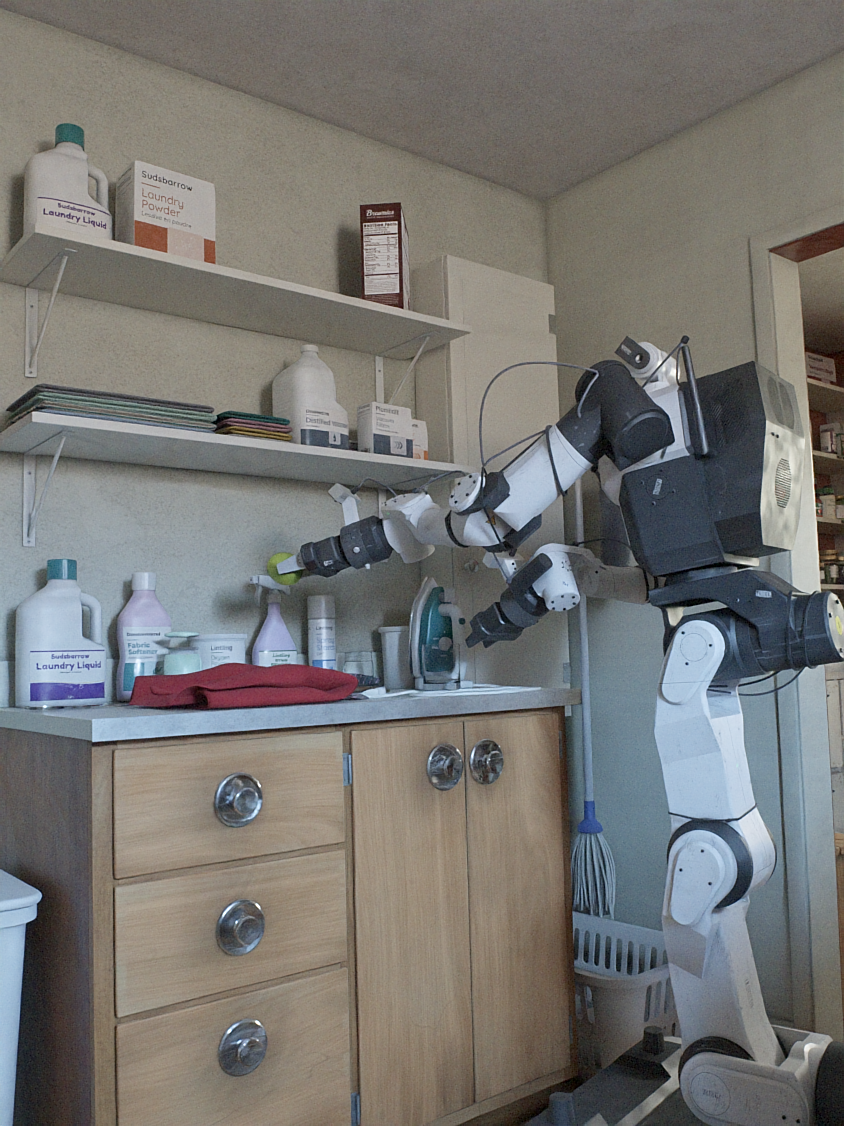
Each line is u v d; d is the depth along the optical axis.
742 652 1.592
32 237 1.803
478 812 1.944
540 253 3.023
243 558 2.303
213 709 1.669
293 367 2.232
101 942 1.478
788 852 2.325
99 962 1.473
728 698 1.727
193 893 1.565
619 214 2.814
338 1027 1.706
